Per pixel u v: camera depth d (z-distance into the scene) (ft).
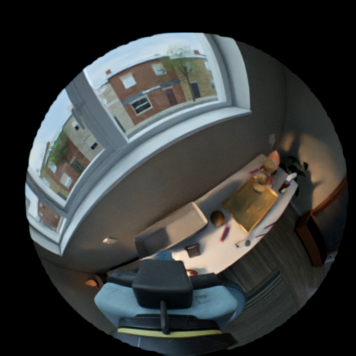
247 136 1.634
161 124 1.199
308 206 2.269
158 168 1.254
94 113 0.552
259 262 2.943
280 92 0.774
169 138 1.050
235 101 1.223
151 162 1.139
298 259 1.928
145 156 0.992
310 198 2.063
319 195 1.449
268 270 2.537
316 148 0.977
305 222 2.072
